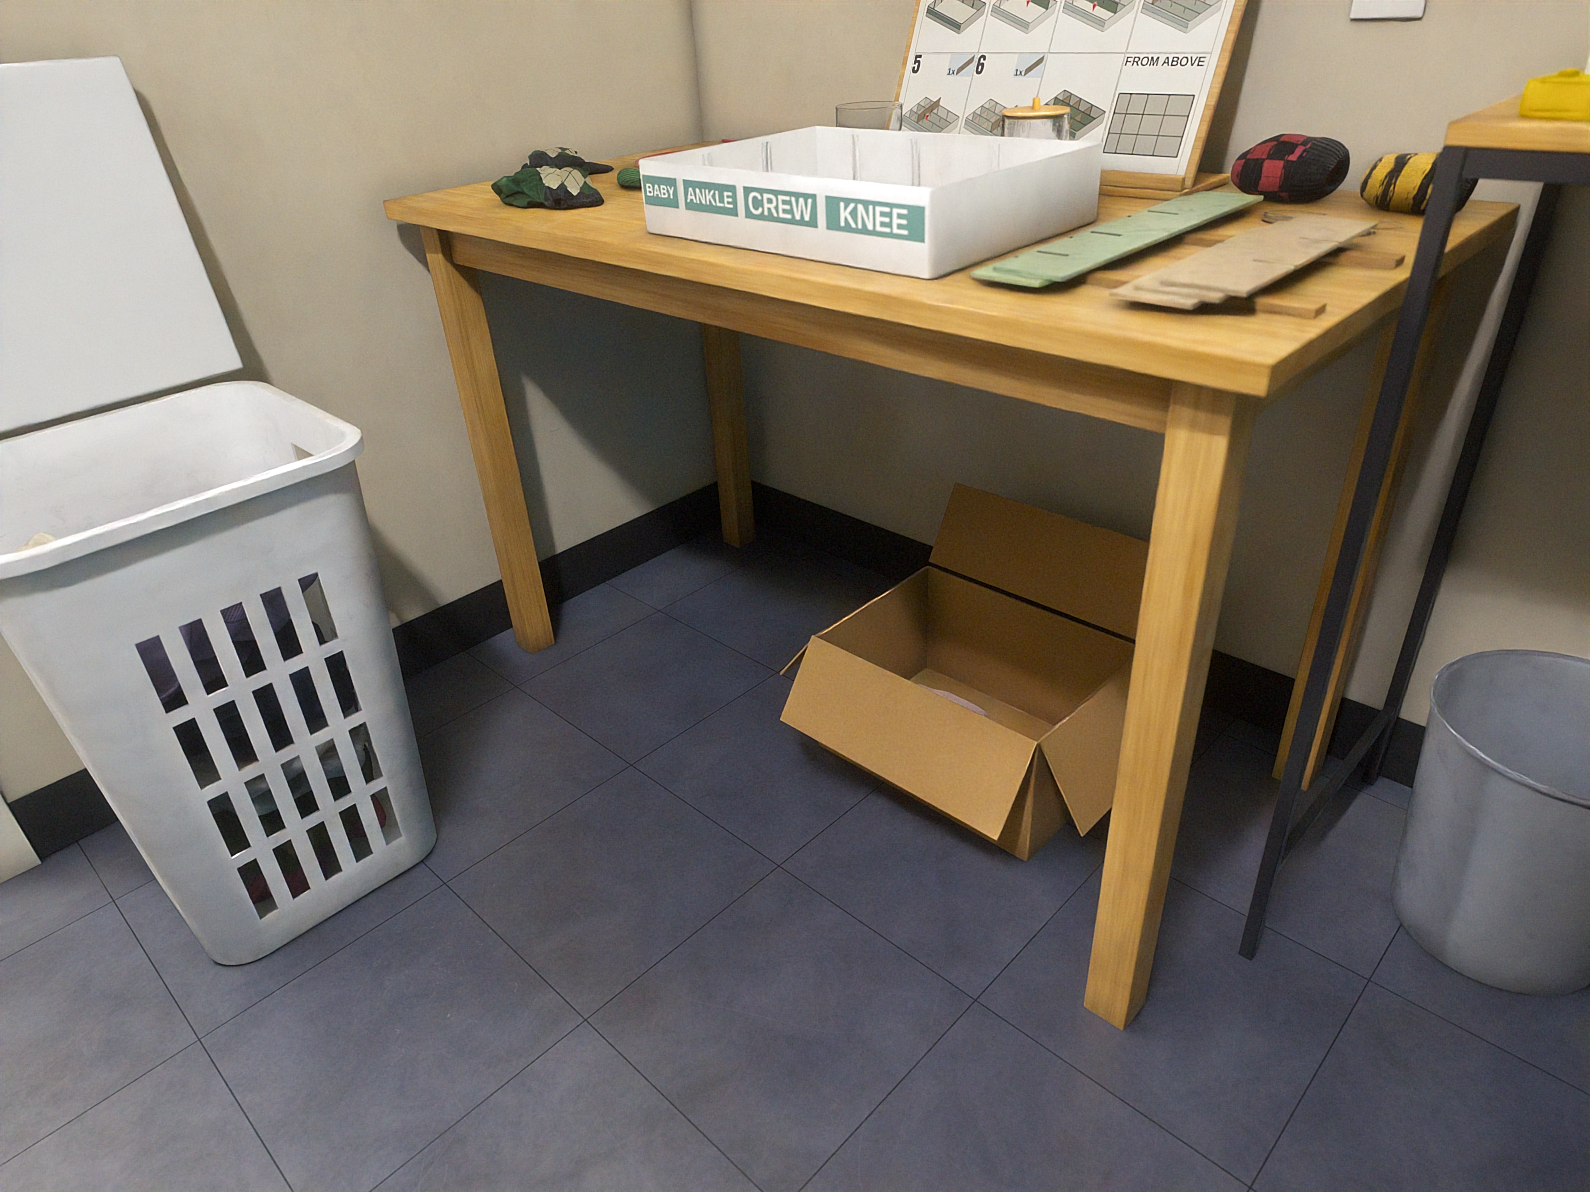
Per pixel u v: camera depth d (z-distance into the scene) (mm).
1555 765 1170
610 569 1969
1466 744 1010
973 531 1523
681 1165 987
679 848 1350
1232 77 1174
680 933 1229
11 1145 1042
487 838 1386
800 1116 1023
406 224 1476
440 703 1659
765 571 1973
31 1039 1150
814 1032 1104
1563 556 1139
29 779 1358
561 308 1706
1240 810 1355
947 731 1266
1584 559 1126
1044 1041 1080
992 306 810
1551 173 688
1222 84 1098
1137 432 1443
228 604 1038
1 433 1213
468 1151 1010
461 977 1191
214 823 1117
